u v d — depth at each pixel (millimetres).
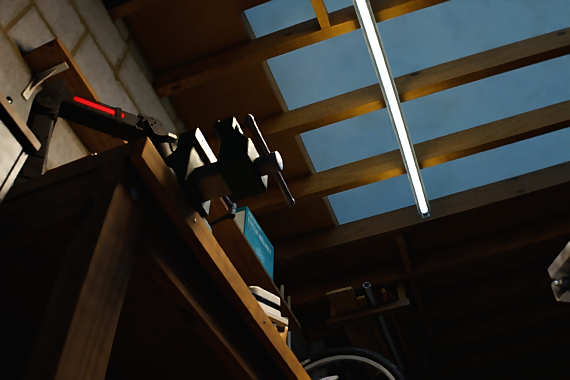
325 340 3819
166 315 950
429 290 3448
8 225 716
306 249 3015
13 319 974
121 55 2092
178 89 2322
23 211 728
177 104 2542
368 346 3341
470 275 3352
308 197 2729
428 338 3665
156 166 737
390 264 3234
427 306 3390
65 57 1477
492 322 3556
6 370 1041
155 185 734
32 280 894
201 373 1081
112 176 691
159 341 1006
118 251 635
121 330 985
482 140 2517
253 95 2510
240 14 2281
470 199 2821
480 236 3119
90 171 734
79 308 534
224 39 2322
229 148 825
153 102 2271
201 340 1000
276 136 2485
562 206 2958
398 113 2299
